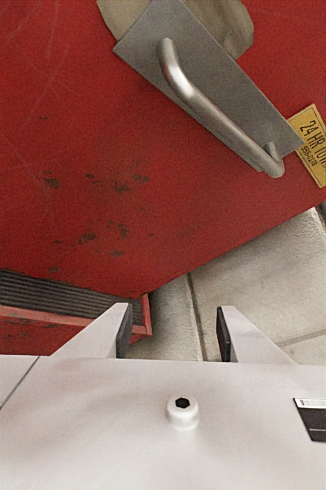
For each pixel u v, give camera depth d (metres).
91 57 0.175
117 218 0.304
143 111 0.208
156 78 0.187
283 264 0.400
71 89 0.189
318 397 0.064
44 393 0.065
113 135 0.221
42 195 0.263
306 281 0.375
